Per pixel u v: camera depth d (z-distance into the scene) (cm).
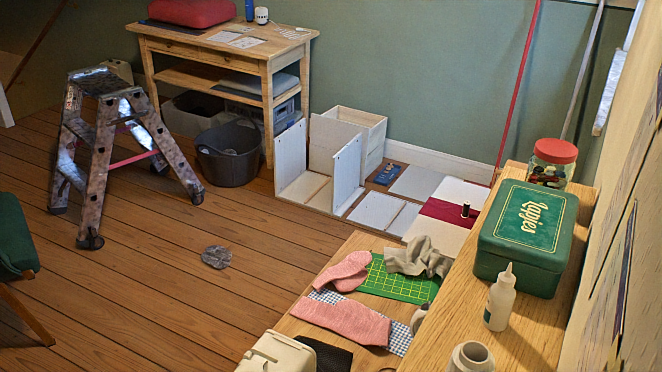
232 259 272.8
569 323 67.9
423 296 149.1
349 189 317.8
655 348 22.0
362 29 329.7
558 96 292.8
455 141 335.6
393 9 314.2
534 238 75.1
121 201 313.5
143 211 305.7
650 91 57.4
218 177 322.6
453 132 333.3
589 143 296.8
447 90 322.0
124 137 379.9
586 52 268.7
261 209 310.2
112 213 303.4
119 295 249.5
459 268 79.8
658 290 24.7
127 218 299.8
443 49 311.2
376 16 321.3
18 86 539.5
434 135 340.6
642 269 30.2
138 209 307.2
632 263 34.2
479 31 296.6
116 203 311.7
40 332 219.4
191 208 309.3
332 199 300.4
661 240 27.5
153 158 328.3
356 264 155.1
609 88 207.8
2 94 377.0
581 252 83.6
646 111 53.0
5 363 216.0
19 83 529.9
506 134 300.2
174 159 291.8
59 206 298.3
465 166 338.9
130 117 262.9
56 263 267.0
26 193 318.1
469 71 310.0
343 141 327.1
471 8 292.8
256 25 348.8
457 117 327.2
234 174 321.4
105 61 435.9
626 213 45.2
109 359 218.9
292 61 335.1
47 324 233.7
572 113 293.6
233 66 321.9
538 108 301.1
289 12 348.7
